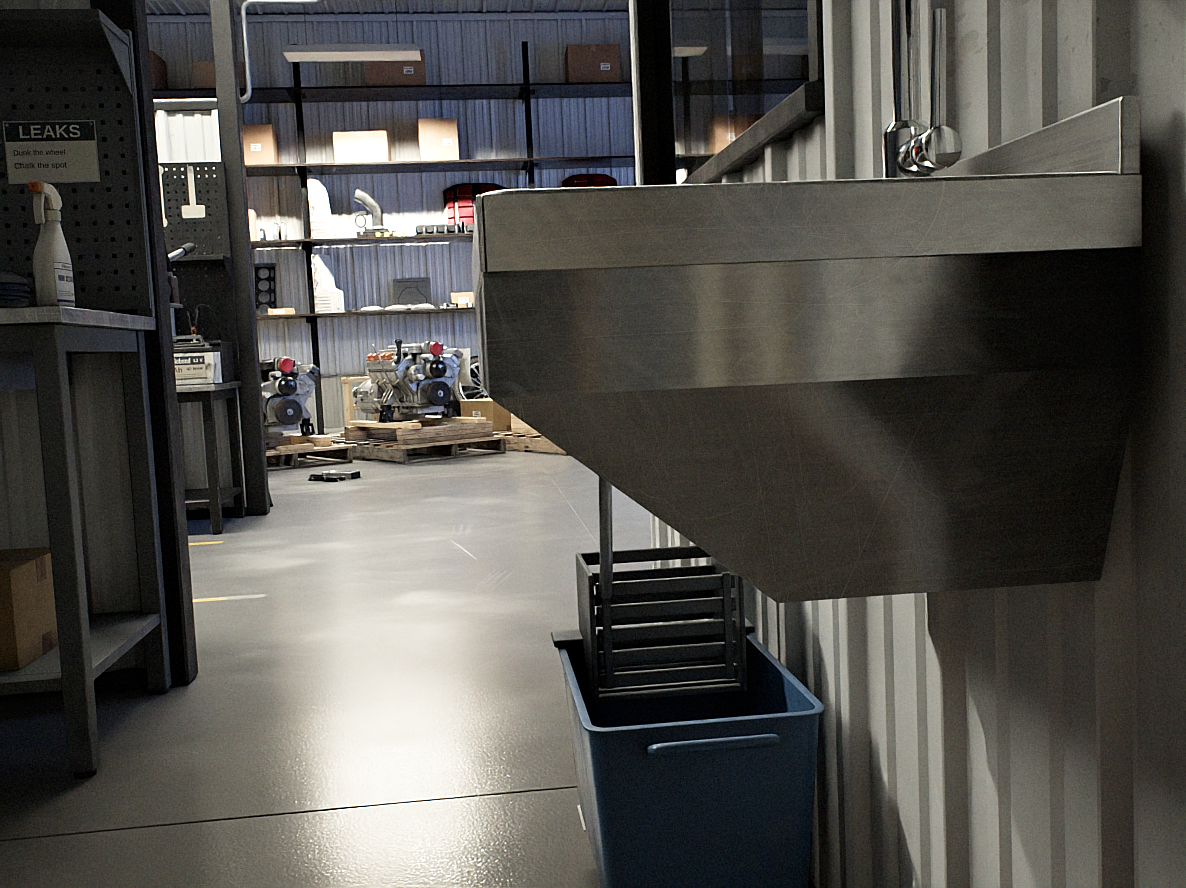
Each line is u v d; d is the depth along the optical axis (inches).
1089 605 31.27
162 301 105.27
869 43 46.72
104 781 83.35
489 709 95.87
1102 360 28.02
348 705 98.81
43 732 95.44
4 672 85.64
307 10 466.86
